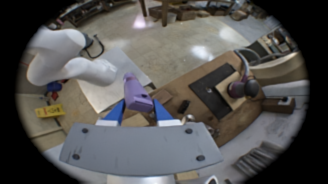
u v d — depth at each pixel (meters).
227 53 0.484
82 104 1.276
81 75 0.266
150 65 1.339
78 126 0.060
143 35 1.402
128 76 0.203
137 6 1.552
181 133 0.070
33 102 0.804
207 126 0.401
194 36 1.403
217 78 0.463
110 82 0.460
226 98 0.437
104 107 0.460
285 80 0.310
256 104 0.450
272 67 0.377
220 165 0.271
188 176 0.188
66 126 1.222
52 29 1.263
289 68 0.236
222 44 1.392
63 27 1.556
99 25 1.465
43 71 0.123
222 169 0.233
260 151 0.182
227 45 1.392
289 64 0.227
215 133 0.407
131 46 1.376
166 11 0.966
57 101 1.276
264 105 0.417
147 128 0.073
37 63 0.098
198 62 1.346
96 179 0.147
